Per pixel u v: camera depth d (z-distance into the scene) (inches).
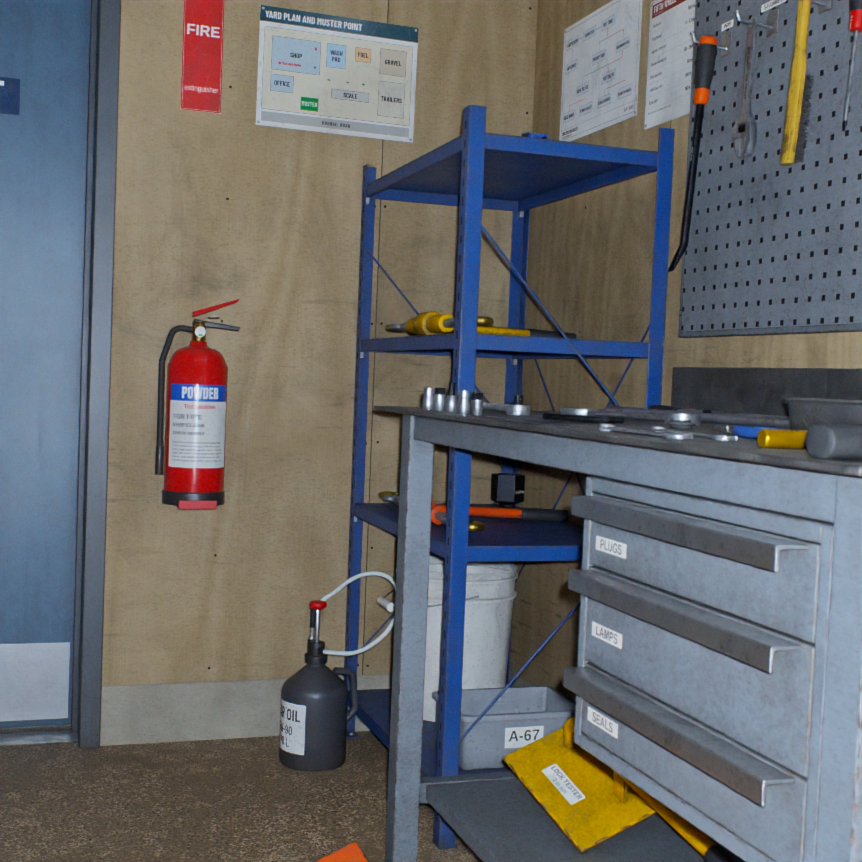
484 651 116.17
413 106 126.14
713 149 92.87
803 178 81.96
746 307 88.08
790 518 44.43
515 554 97.80
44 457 122.52
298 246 123.21
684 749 48.49
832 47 79.33
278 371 123.28
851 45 77.49
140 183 117.92
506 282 130.65
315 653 116.48
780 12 84.96
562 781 82.51
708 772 46.77
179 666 121.76
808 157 81.49
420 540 88.75
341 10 123.26
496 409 83.08
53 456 122.79
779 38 85.00
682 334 96.59
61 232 121.83
